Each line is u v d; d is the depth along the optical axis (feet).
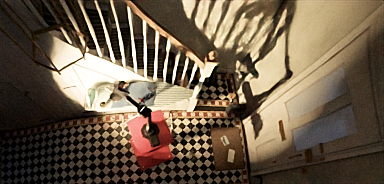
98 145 8.431
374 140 3.253
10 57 3.790
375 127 3.213
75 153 8.184
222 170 9.477
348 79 3.594
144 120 6.318
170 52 7.433
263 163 8.458
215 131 9.541
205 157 9.372
